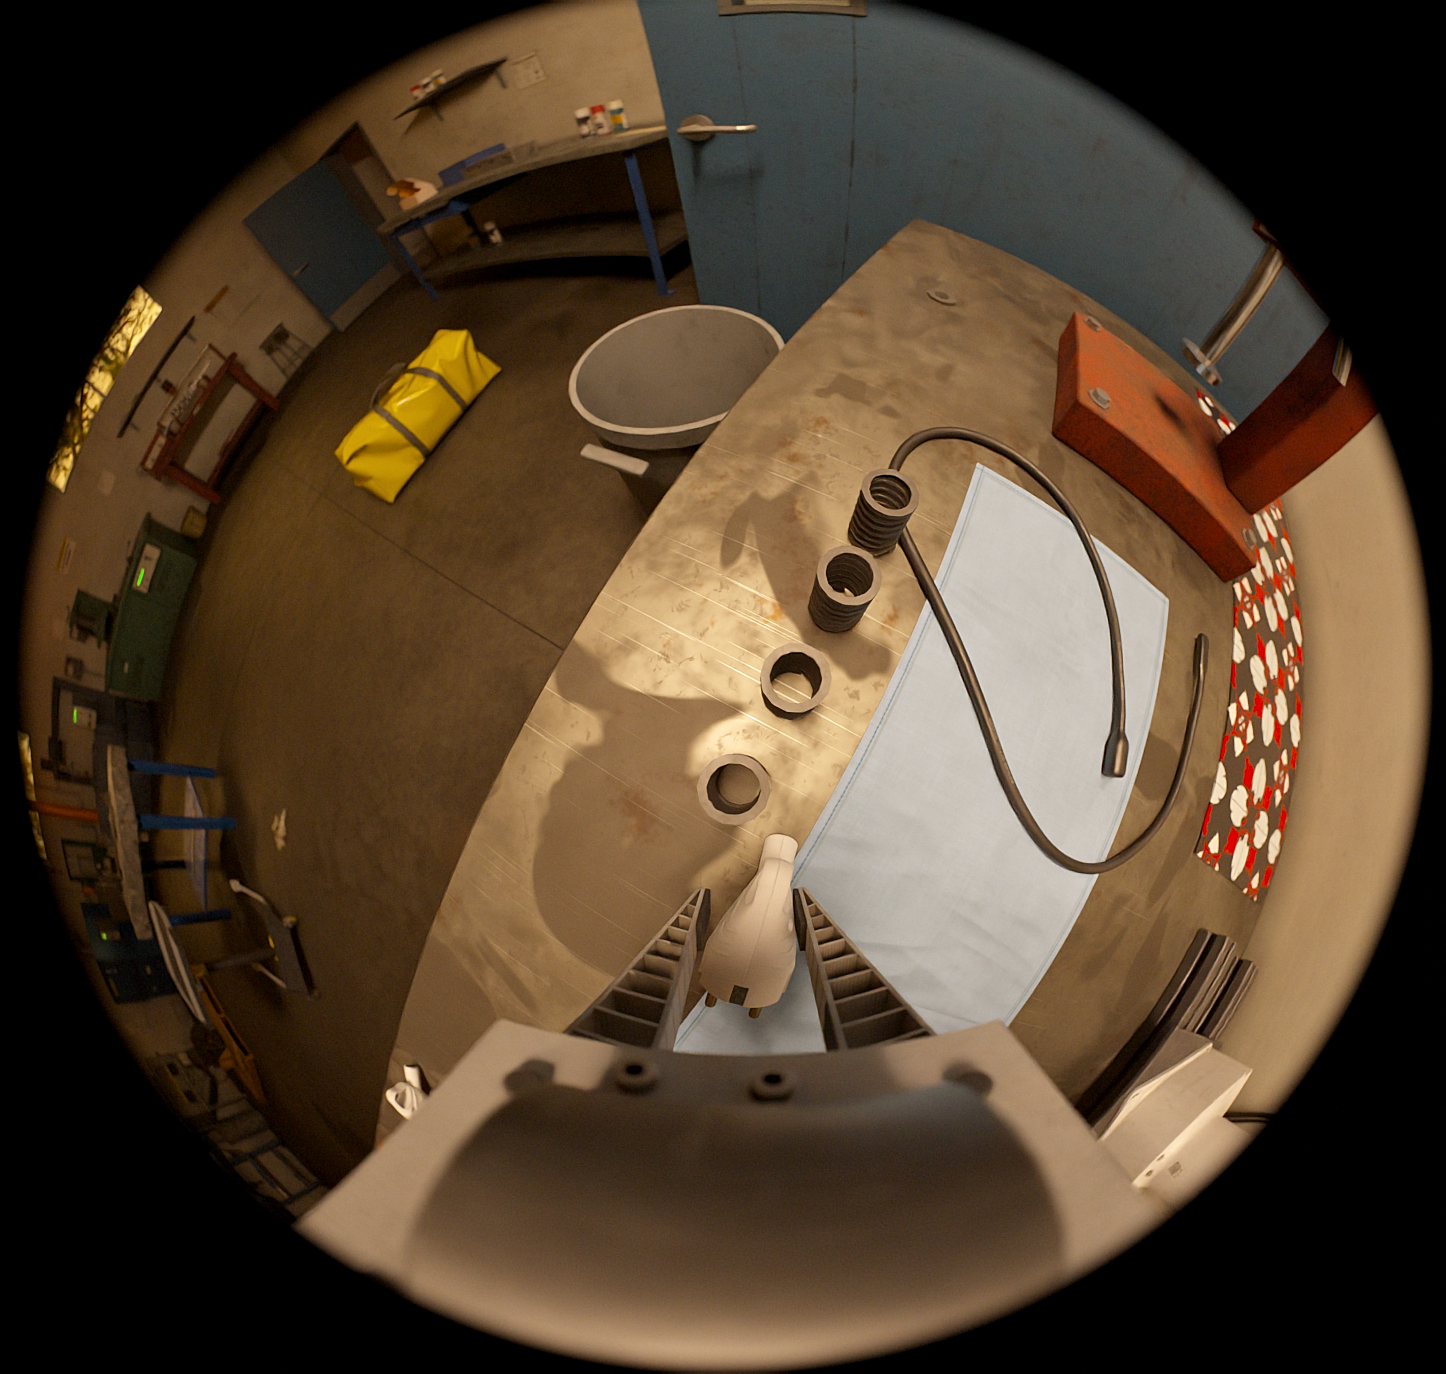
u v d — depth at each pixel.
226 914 1.103
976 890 0.202
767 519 0.255
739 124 0.286
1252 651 0.194
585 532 1.261
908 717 0.225
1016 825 0.206
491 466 1.367
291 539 1.500
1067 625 0.224
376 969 1.051
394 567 1.335
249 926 1.123
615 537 1.246
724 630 0.244
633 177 0.834
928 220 0.377
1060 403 0.240
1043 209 0.231
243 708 1.347
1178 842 0.185
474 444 1.407
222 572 1.627
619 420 0.863
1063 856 0.192
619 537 1.245
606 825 0.230
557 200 1.390
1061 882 0.195
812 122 0.251
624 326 0.678
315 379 1.950
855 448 0.260
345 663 1.286
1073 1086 0.151
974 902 0.201
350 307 1.970
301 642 1.345
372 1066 0.950
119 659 1.015
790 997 0.201
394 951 1.062
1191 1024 0.110
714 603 0.248
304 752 1.243
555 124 0.743
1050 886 0.196
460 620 1.252
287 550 1.489
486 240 1.571
